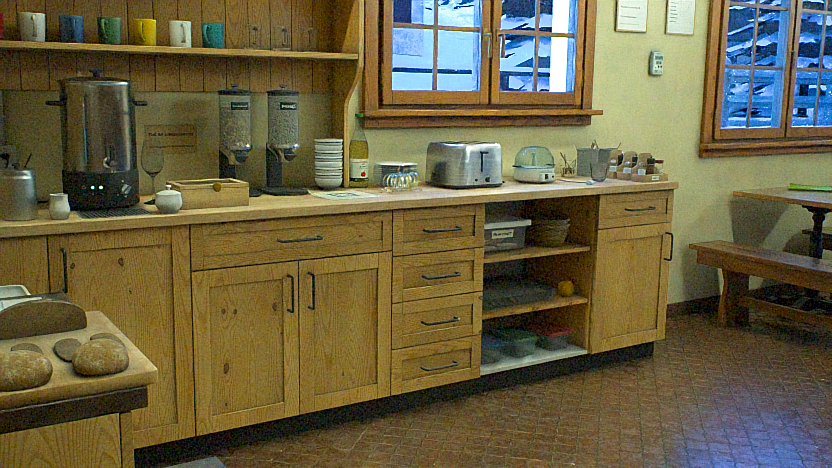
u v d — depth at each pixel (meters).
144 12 3.186
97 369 1.303
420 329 3.462
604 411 3.563
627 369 4.103
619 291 4.051
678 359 4.268
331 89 3.644
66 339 1.477
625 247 4.029
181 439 3.043
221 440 3.127
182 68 3.292
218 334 2.997
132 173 2.937
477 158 3.670
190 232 2.881
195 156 3.384
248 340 3.062
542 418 3.481
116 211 2.907
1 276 2.586
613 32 4.480
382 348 3.367
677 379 3.972
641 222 4.050
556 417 3.490
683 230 5.009
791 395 3.785
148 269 2.831
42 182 3.096
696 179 5.003
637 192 4.006
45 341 1.485
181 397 2.950
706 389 3.846
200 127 3.378
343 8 3.508
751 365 4.192
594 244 3.935
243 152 3.245
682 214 4.983
